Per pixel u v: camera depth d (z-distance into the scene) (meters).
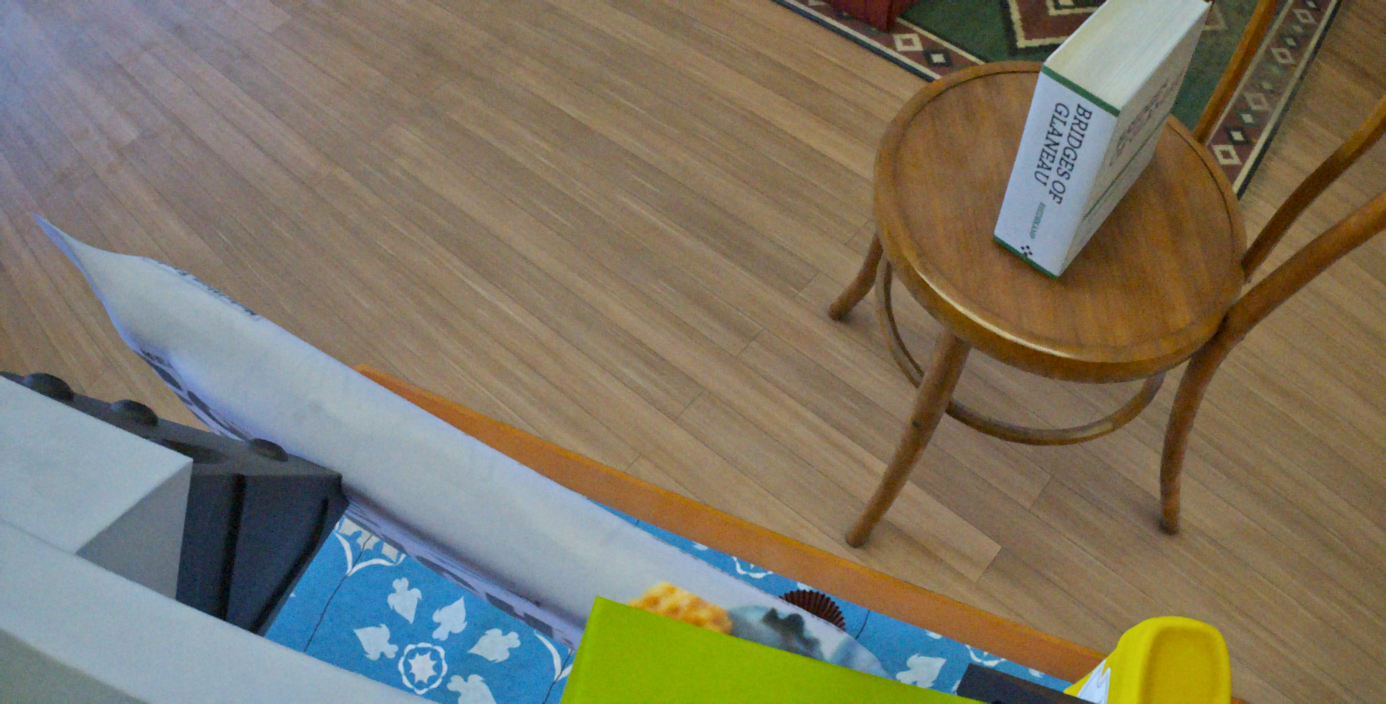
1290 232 1.532
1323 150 1.635
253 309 1.502
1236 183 1.582
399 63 1.783
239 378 0.134
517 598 0.139
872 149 1.630
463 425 0.541
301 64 1.802
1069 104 0.771
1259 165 1.612
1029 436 1.052
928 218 0.970
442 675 0.462
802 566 0.495
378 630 0.476
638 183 1.603
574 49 1.778
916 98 1.051
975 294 0.922
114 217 1.625
